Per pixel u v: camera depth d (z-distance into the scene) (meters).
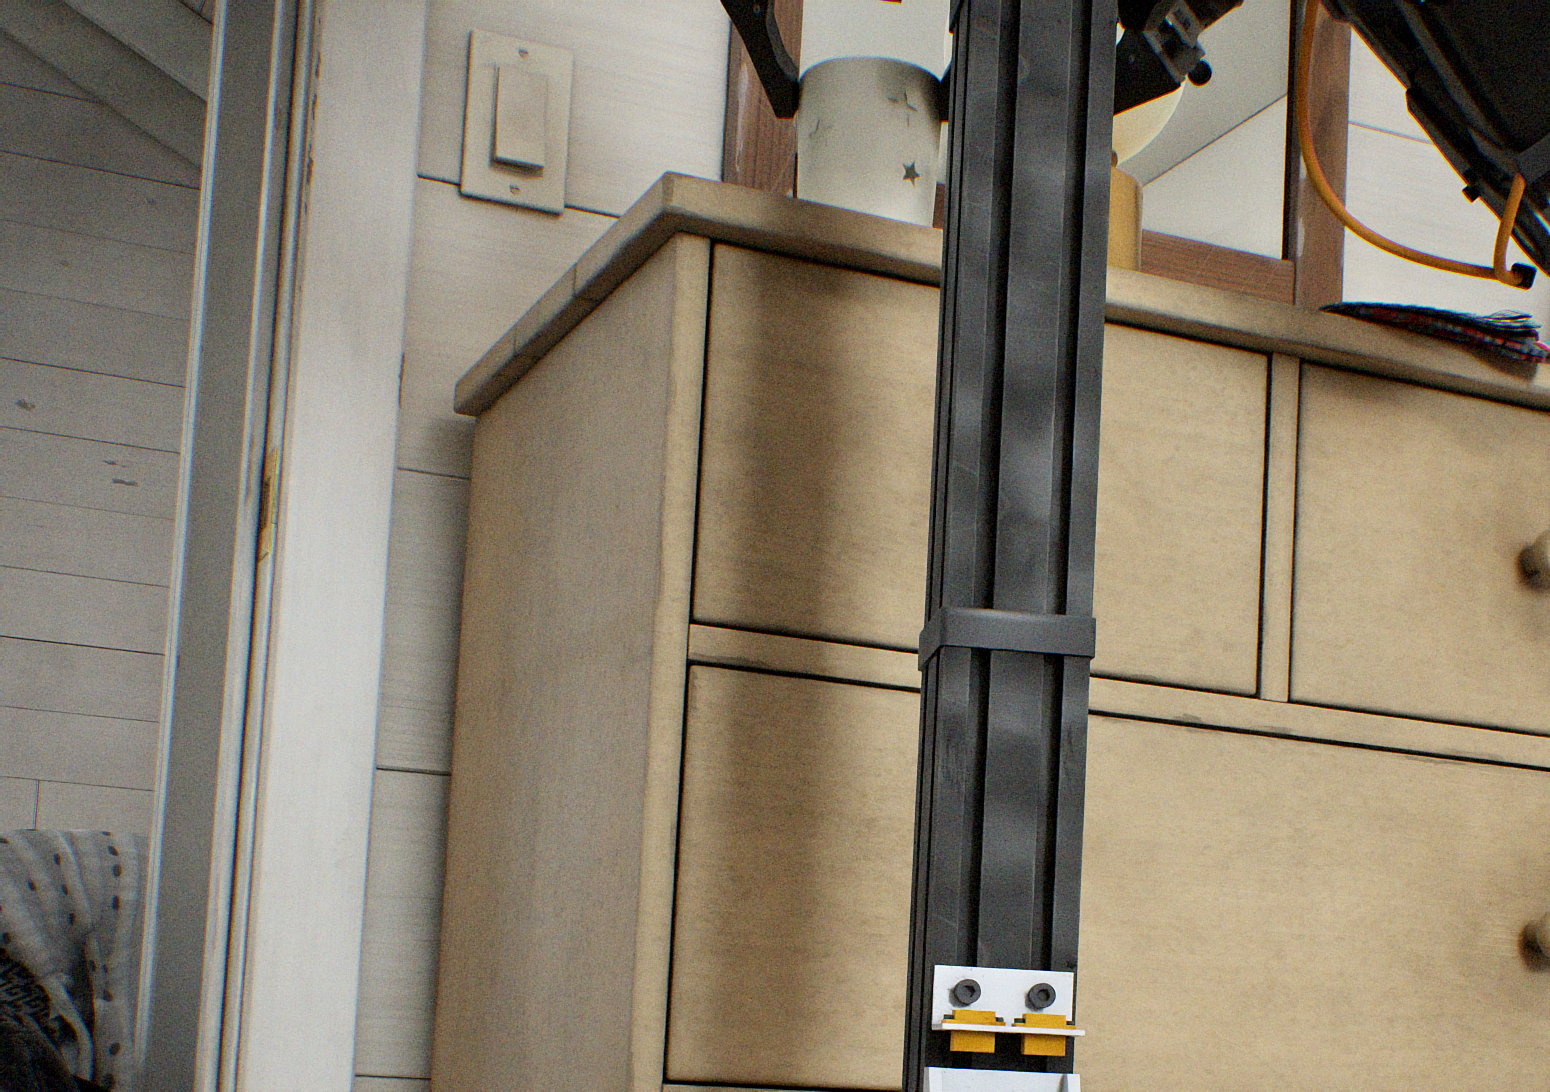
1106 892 1.288
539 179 1.611
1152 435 1.319
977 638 0.970
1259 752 1.335
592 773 1.264
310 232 1.533
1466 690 1.399
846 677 1.231
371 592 1.535
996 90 0.993
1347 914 1.354
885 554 1.245
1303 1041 1.336
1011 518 0.979
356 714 1.526
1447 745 1.391
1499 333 1.380
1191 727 1.319
